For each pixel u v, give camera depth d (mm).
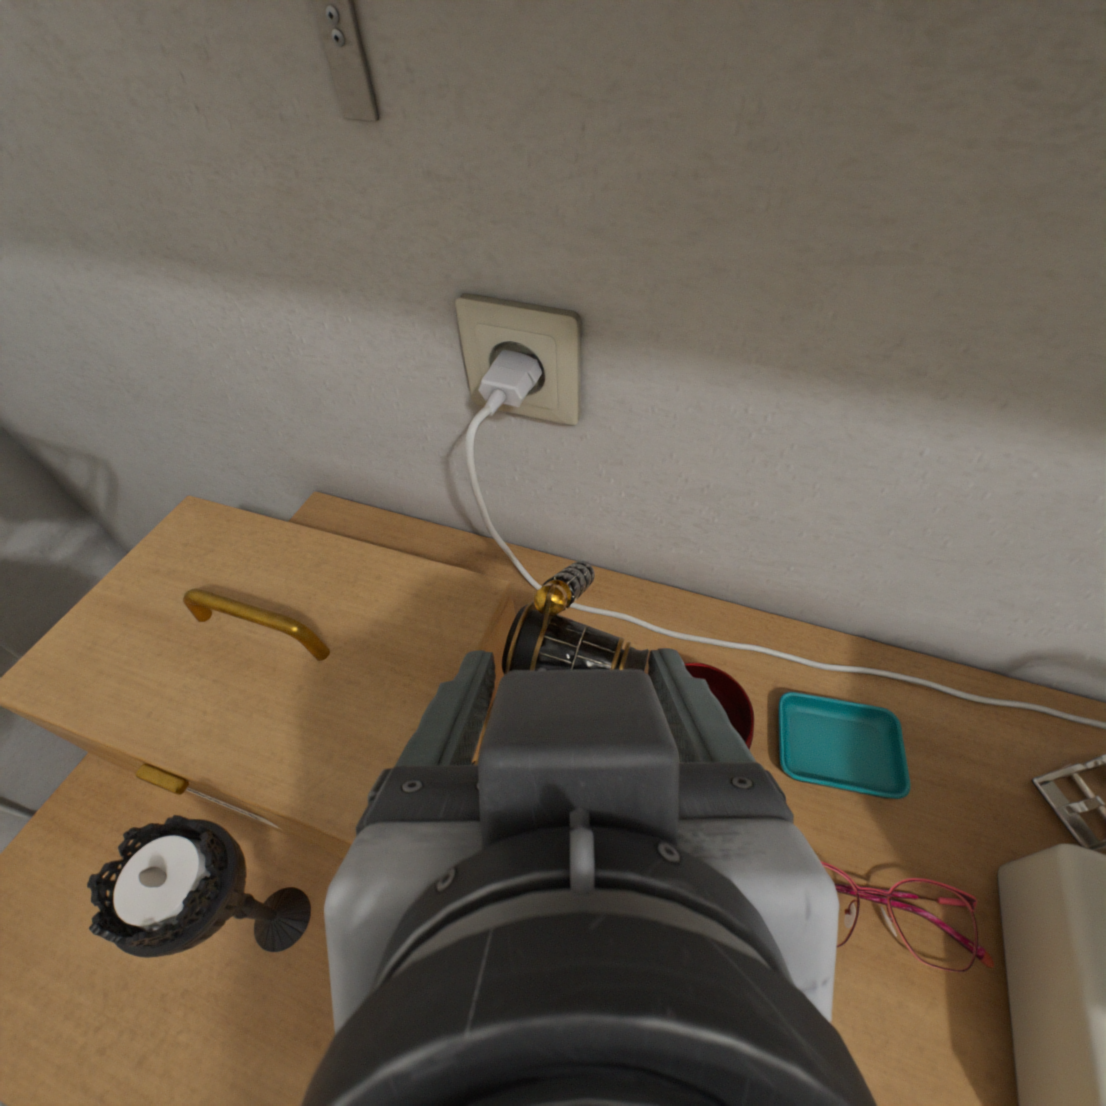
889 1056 313
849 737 419
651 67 247
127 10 303
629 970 57
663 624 486
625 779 89
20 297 525
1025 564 369
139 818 400
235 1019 330
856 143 242
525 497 491
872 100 230
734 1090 59
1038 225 242
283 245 382
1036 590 381
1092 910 289
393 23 267
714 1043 53
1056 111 215
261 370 486
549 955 59
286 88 305
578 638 219
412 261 357
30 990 341
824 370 319
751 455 379
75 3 310
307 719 329
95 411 635
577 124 272
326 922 90
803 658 458
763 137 251
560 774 89
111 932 239
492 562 532
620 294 327
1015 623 409
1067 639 404
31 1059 321
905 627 451
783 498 397
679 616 490
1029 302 263
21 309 539
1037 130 221
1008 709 432
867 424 335
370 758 314
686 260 301
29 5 319
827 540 411
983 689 442
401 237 348
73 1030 329
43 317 536
